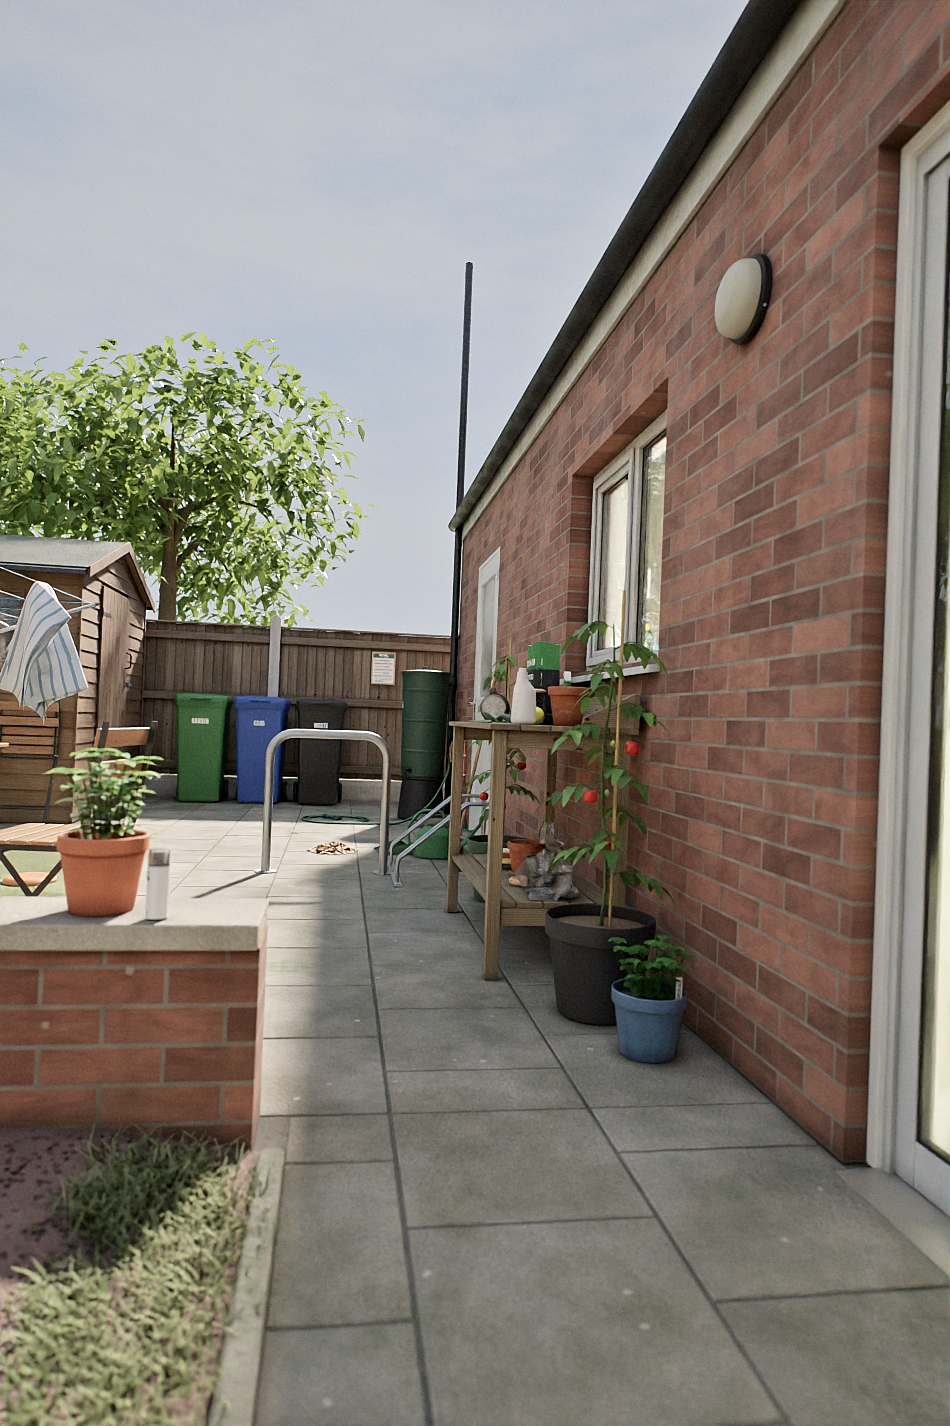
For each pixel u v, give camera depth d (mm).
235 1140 1651
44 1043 1601
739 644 2282
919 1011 1644
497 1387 1117
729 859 2288
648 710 2933
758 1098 2028
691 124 2454
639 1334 1225
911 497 1710
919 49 1641
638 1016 2201
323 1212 1493
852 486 1800
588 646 3998
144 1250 1294
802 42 2039
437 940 3358
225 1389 1050
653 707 2888
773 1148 1786
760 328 2238
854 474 1795
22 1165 1461
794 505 2031
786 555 2058
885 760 1733
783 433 2096
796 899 1950
